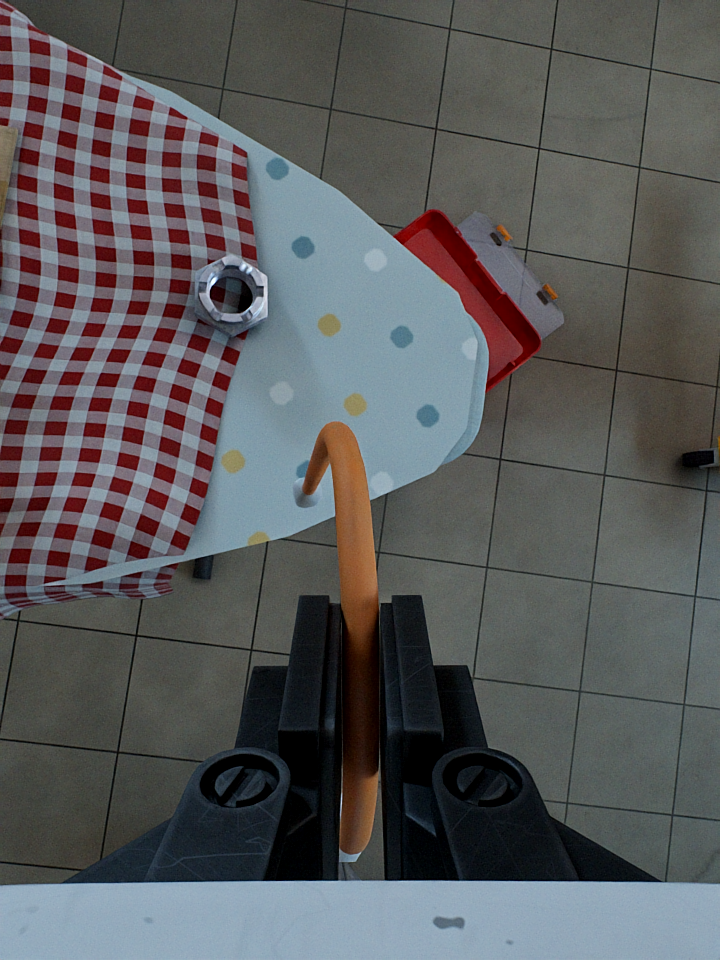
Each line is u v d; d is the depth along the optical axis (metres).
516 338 1.244
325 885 0.060
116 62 1.407
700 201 1.500
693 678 1.438
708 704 1.437
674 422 1.466
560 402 1.447
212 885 0.060
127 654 1.343
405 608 0.127
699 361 1.479
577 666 1.418
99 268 0.506
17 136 0.507
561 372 1.451
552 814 1.396
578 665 1.418
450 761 0.095
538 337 1.215
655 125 1.501
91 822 1.320
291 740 0.098
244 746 0.107
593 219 1.476
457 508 1.415
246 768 0.097
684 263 1.489
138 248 0.510
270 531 0.507
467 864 0.080
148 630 1.349
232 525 0.505
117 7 1.414
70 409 0.499
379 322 0.523
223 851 0.082
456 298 0.529
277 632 1.370
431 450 0.521
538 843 0.083
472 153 1.462
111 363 0.503
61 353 0.500
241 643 1.363
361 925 0.056
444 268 1.241
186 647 1.353
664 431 1.463
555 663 1.414
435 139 1.456
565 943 0.055
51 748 1.321
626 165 1.490
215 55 1.426
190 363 0.507
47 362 0.499
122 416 0.501
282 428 0.512
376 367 0.521
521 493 1.429
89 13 1.408
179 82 1.416
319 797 0.100
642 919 0.057
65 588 0.500
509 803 0.088
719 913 0.057
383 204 1.439
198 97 1.418
